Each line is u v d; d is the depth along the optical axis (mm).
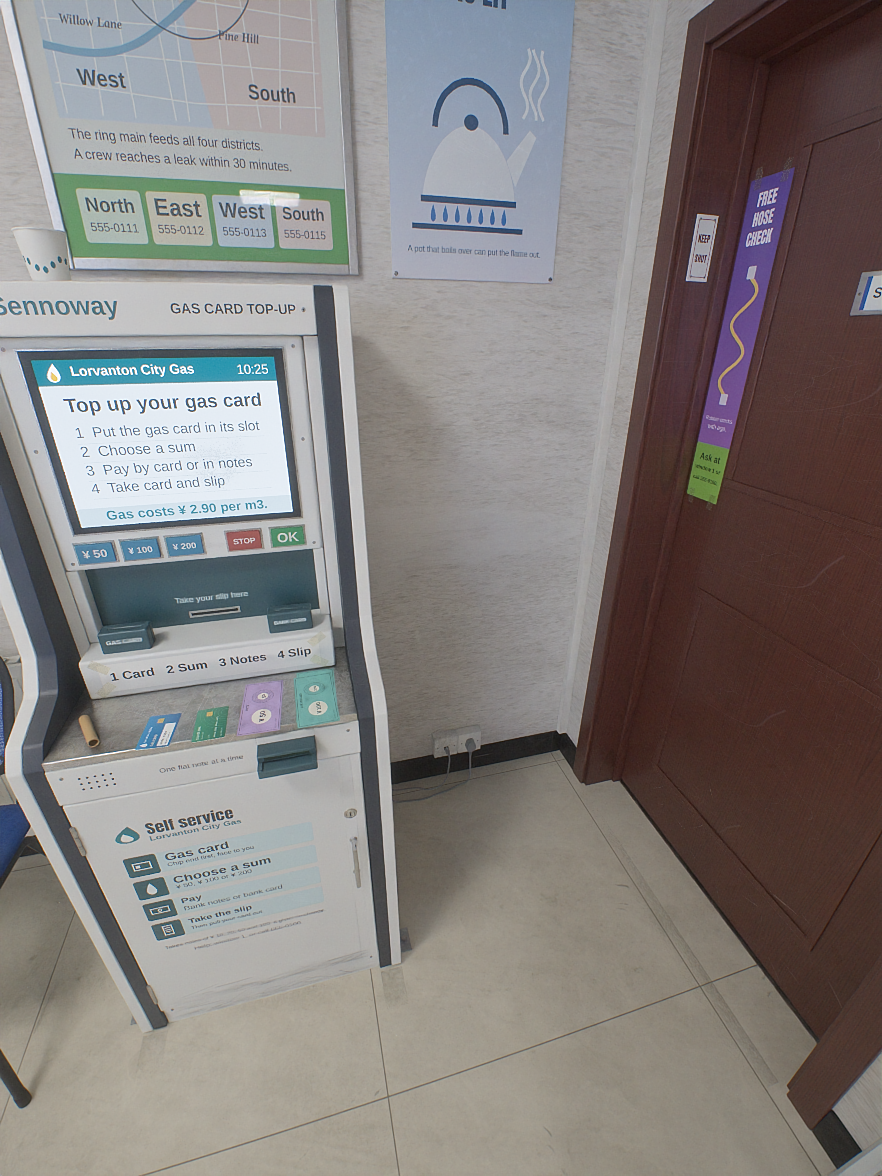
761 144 1037
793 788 1144
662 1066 1103
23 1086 1025
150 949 1032
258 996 1214
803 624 1079
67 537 872
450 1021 1183
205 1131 1003
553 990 1242
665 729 1567
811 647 1066
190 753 855
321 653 1023
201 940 1059
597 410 1439
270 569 1024
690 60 1001
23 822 1158
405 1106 1044
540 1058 1119
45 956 1296
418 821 1693
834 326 943
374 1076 1089
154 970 1062
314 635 1002
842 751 1022
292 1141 992
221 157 987
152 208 992
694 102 1007
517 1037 1154
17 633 849
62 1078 1072
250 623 1033
